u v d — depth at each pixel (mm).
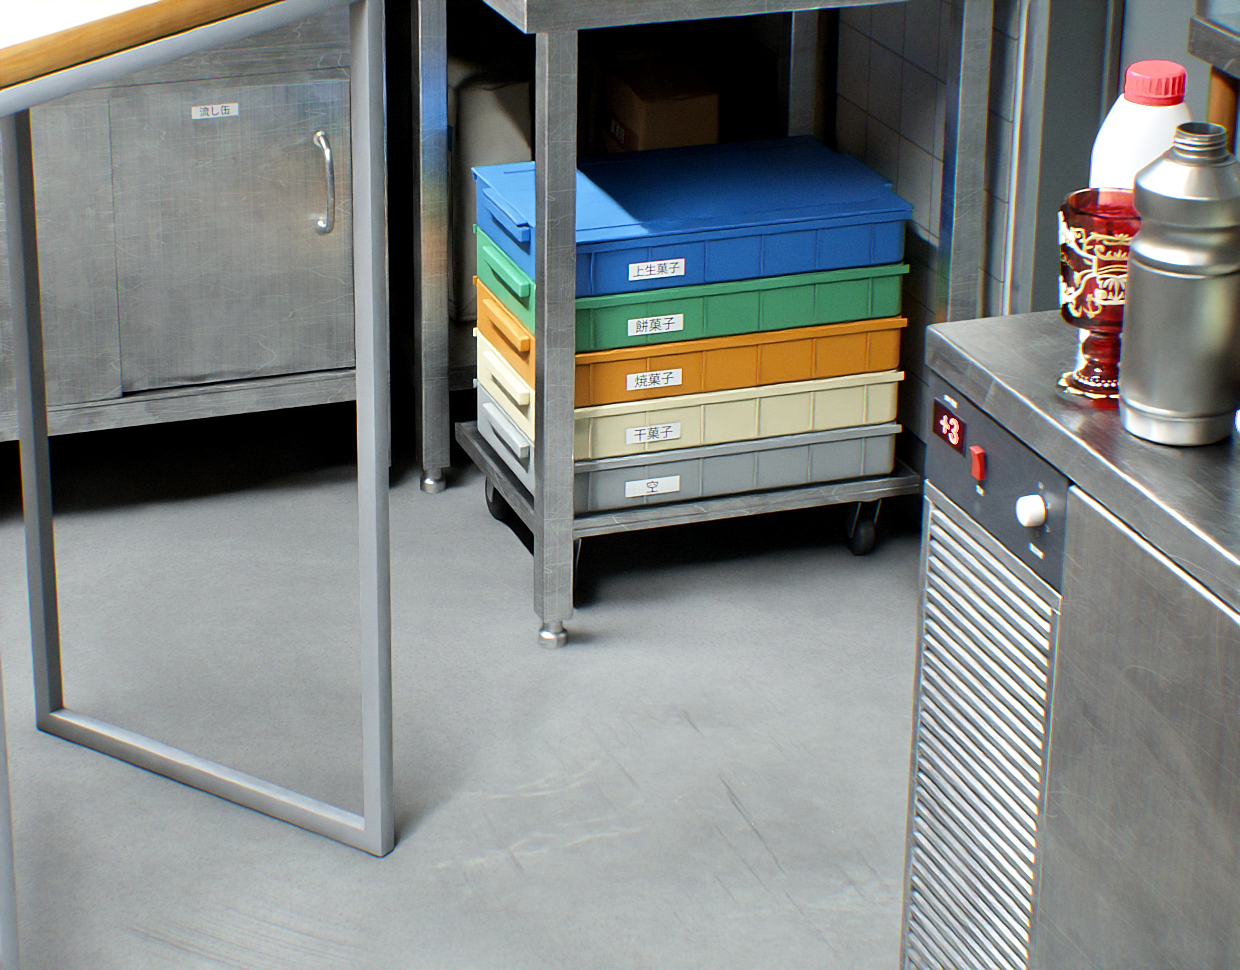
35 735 3622
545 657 3802
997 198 3825
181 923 3237
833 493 3962
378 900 3277
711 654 3808
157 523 4180
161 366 4146
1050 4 3643
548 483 3743
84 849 3379
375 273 3125
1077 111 3703
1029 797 2474
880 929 3218
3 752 2832
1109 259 2326
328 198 4086
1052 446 2353
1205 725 2179
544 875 3323
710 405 3889
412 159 4473
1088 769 2356
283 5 2922
